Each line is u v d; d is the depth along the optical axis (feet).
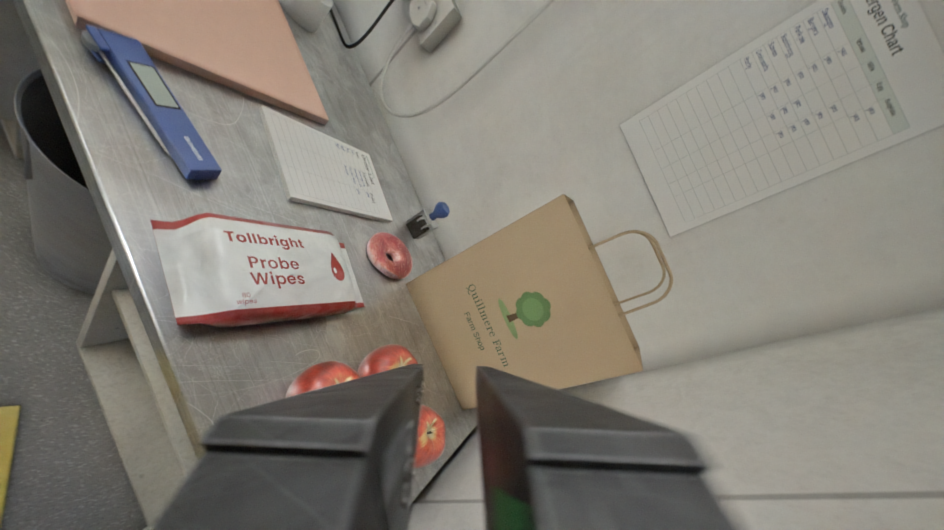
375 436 0.165
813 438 0.930
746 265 1.576
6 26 2.064
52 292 2.755
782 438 0.977
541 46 1.846
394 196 2.140
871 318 1.399
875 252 1.356
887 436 0.839
